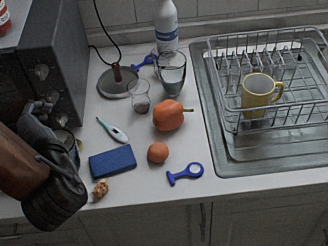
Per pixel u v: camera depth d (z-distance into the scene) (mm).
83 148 913
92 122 971
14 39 763
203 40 1182
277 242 1157
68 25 894
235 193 801
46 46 740
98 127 957
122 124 959
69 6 926
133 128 947
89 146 916
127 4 1109
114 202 804
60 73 796
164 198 802
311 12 1165
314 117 936
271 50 1125
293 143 884
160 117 883
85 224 936
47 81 810
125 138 911
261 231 1077
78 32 1004
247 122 940
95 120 975
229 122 944
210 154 874
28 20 811
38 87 821
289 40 1049
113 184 835
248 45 1147
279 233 1102
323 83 986
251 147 883
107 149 905
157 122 897
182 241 1088
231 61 1022
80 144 905
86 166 875
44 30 778
